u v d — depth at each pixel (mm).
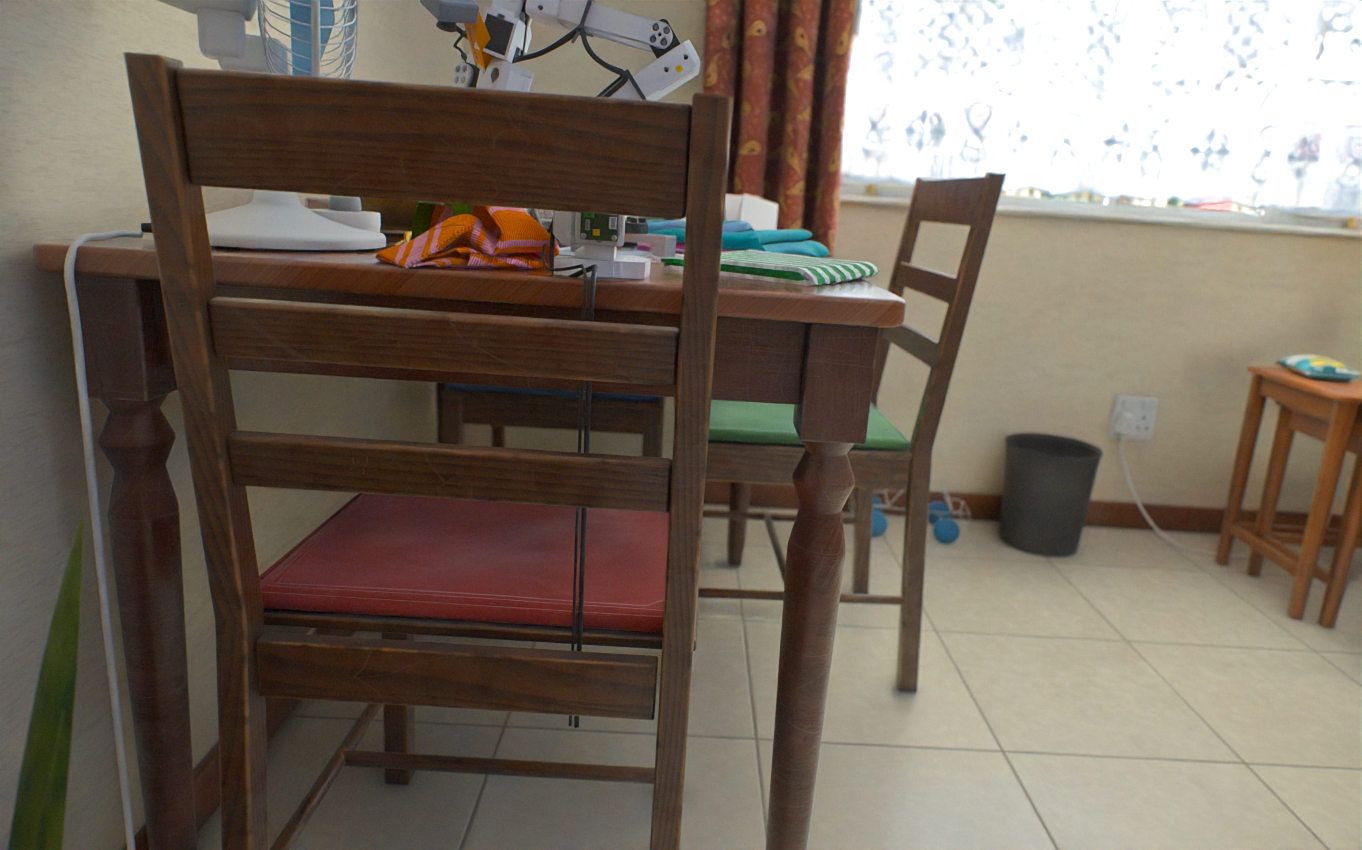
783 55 2155
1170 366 2386
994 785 1317
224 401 692
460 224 788
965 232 2293
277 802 1178
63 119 822
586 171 620
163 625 870
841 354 804
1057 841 1207
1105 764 1387
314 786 954
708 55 2009
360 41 1518
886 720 1466
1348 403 1843
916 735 1429
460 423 1681
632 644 790
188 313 650
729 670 1587
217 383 680
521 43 797
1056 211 2267
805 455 854
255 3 834
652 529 982
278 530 1319
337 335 665
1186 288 2338
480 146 614
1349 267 2332
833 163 2055
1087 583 2082
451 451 699
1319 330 2370
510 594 807
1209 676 1685
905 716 1481
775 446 1436
